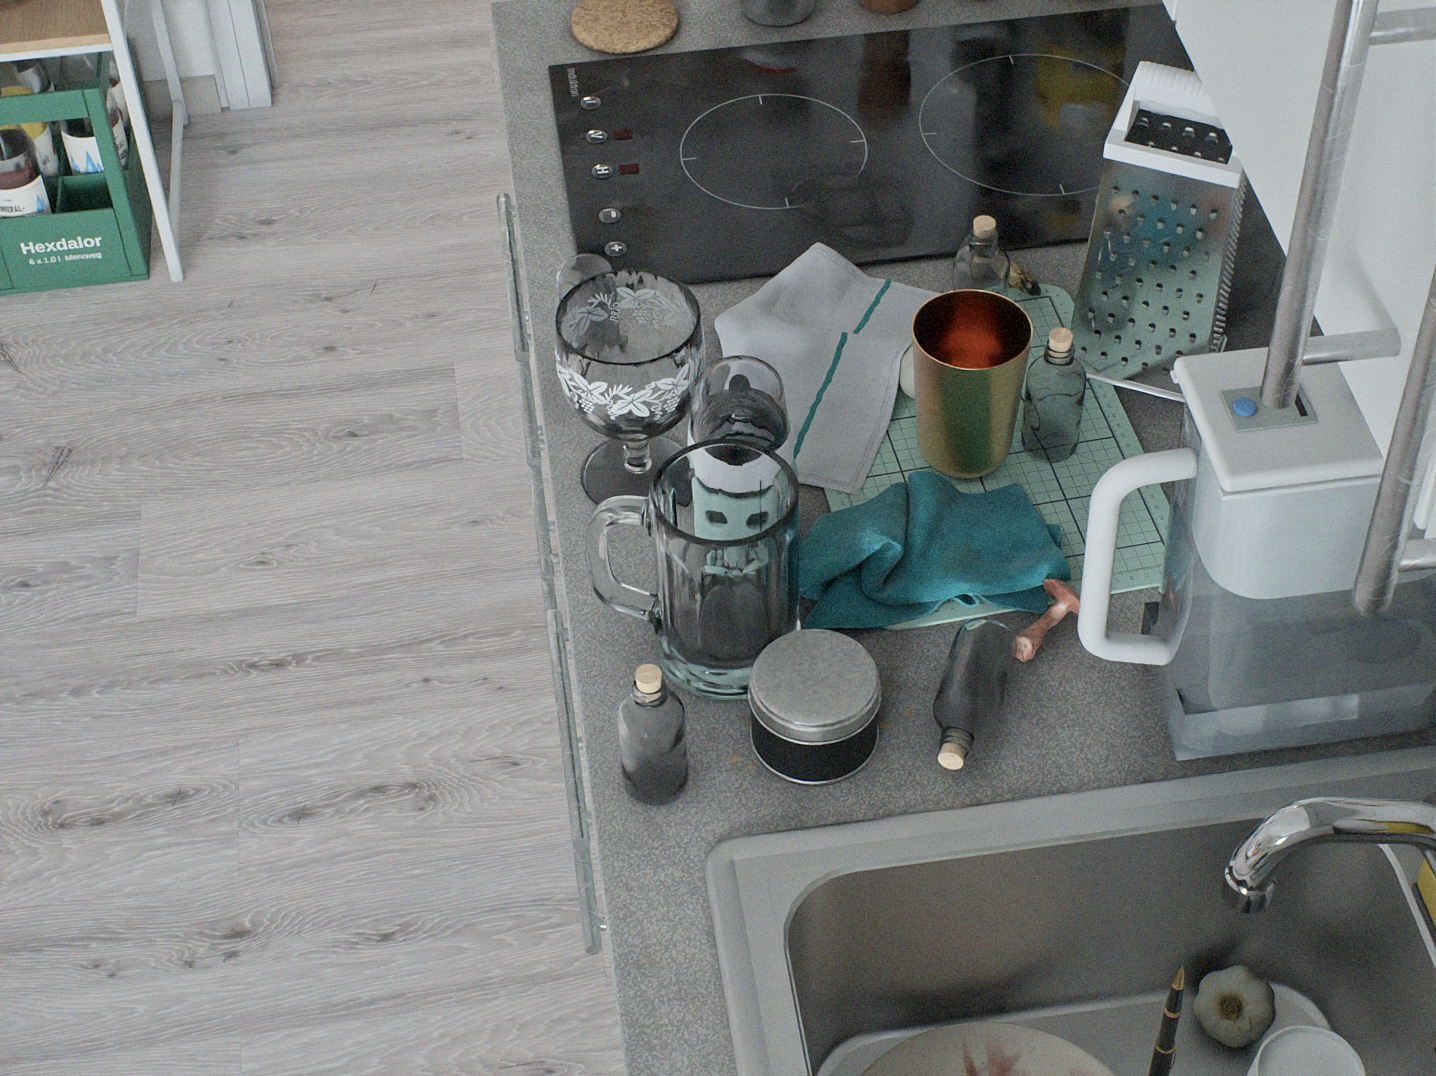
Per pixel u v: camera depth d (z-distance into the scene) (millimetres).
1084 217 1754
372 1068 2294
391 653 2668
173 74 3314
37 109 2919
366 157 3316
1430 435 663
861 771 1401
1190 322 1573
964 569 1484
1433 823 1091
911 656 1463
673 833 1372
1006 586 1474
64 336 3060
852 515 1508
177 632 2696
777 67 1895
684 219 1761
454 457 2889
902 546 1467
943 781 1395
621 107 1861
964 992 1445
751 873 1348
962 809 1375
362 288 3116
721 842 1363
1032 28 1927
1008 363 1478
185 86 3359
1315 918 1428
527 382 1942
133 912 2427
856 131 1834
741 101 1864
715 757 1410
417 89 3427
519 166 1819
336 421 2938
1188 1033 1454
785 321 1658
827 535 1498
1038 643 1451
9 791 2540
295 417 2944
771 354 1646
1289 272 744
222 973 2373
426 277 3129
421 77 3448
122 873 2462
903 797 1387
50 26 2859
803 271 1701
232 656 2669
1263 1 868
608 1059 2296
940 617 1482
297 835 2492
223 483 2864
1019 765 1402
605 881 1349
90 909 2431
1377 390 799
